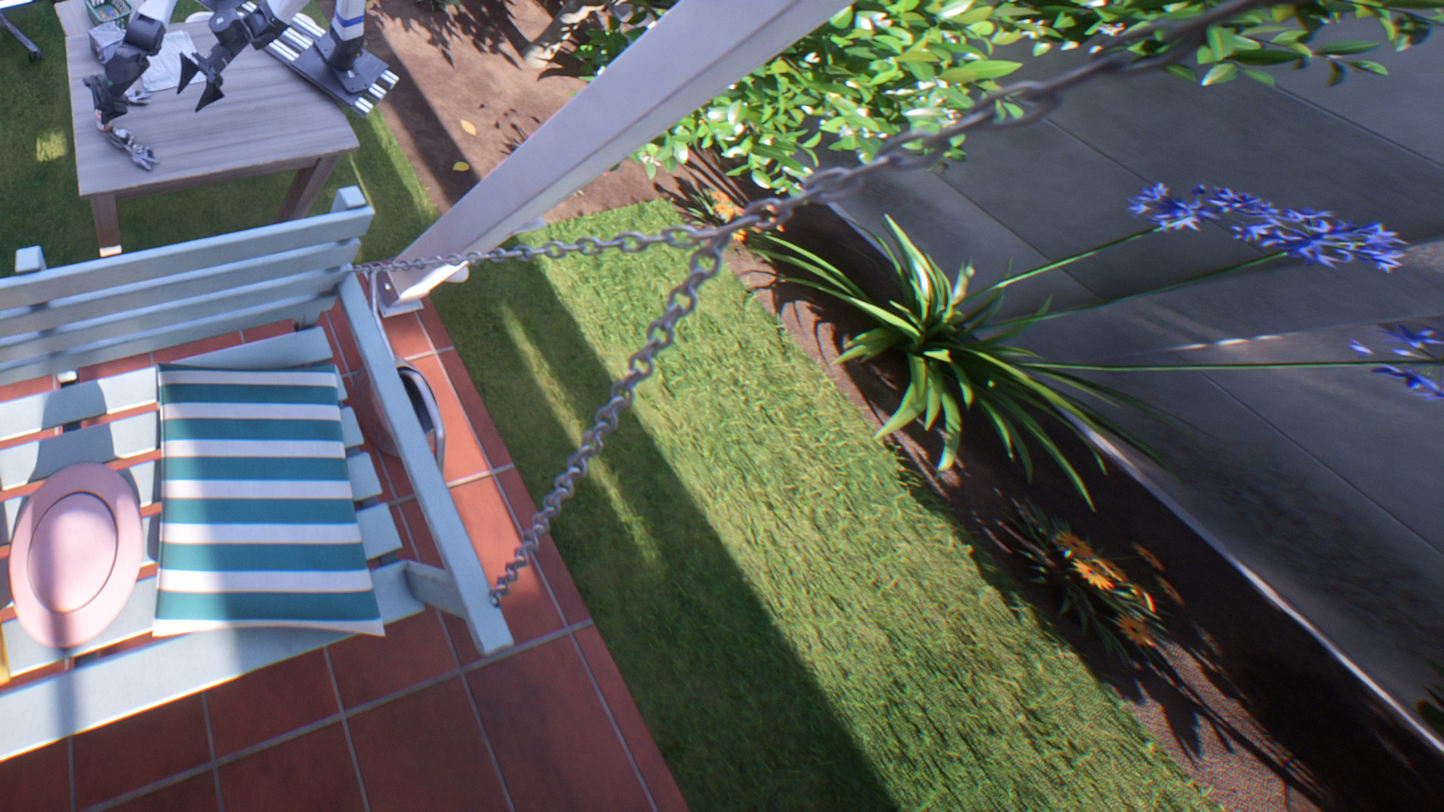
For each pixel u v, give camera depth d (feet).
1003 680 3.818
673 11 2.446
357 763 3.504
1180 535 4.476
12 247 5.772
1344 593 4.009
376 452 4.650
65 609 2.715
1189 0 2.922
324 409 3.372
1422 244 3.572
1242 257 4.212
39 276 2.653
